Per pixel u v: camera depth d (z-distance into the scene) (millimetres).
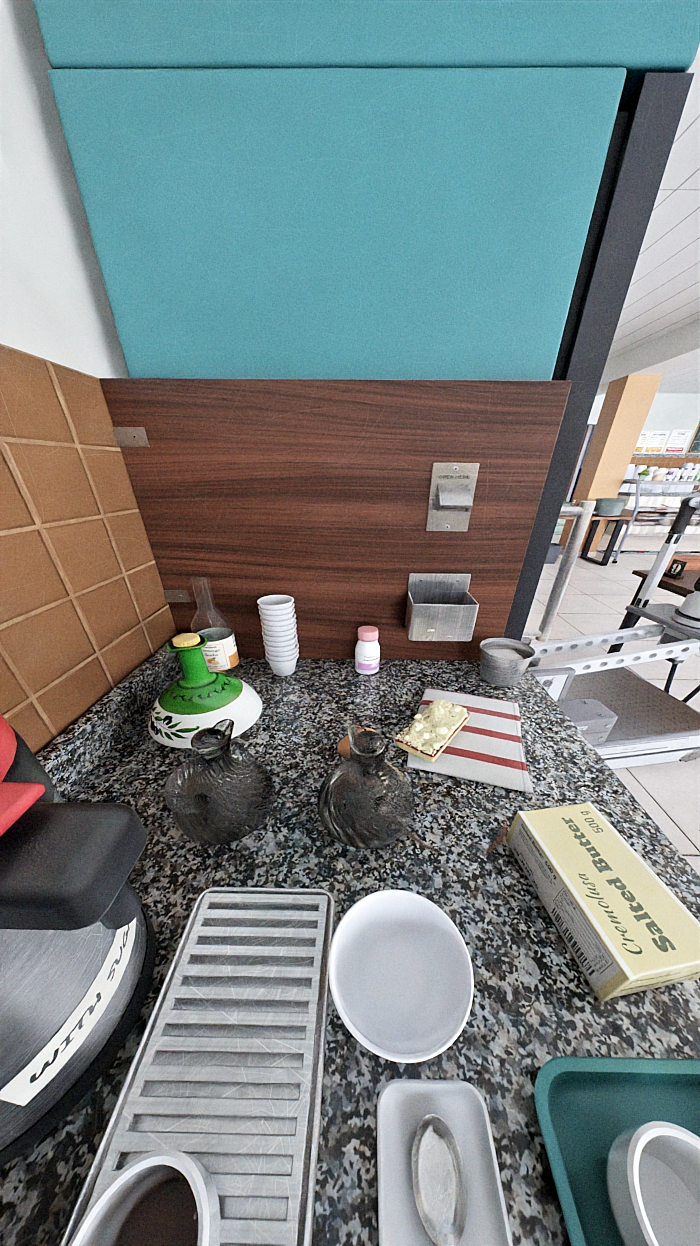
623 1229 162
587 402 498
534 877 312
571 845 302
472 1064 223
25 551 374
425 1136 196
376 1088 214
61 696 423
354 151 381
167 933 285
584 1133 198
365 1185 185
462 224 409
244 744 482
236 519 566
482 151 380
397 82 357
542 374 481
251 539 583
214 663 615
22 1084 172
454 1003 227
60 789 394
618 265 425
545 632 715
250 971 253
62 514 419
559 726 522
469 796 408
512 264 425
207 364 481
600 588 3606
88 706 465
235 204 403
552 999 251
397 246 419
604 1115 204
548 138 375
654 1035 235
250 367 482
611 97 360
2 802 130
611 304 443
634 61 349
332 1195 182
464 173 388
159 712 465
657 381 3889
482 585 620
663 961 231
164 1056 223
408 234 413
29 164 378
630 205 399
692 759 1428
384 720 531
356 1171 189
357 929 265
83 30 344
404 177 390
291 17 338
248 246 420
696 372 4670
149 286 440
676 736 1295
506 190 394
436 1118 199
